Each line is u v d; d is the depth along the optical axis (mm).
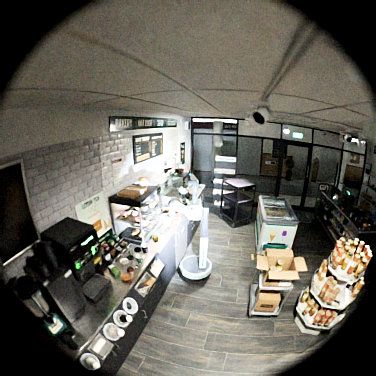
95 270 1626
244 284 2750
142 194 2315
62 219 1529
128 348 1420
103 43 425
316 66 472
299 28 268
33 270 988
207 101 2042
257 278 2853
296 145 4900
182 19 325
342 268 1380
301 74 617
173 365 1388
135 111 2610
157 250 2214
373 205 3279
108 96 1359
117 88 1110
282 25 282
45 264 985
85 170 1825
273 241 3218
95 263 1434
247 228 4539
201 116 5134
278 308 1942
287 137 4926
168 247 2547
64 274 1068
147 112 2964
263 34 359
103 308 1281
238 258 3439
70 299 1079
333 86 621
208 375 1237
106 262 1860
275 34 341
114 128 2214
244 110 2698
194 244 3943
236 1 227
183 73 861
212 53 567
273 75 737
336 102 909
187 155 5592
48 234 1198
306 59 444
